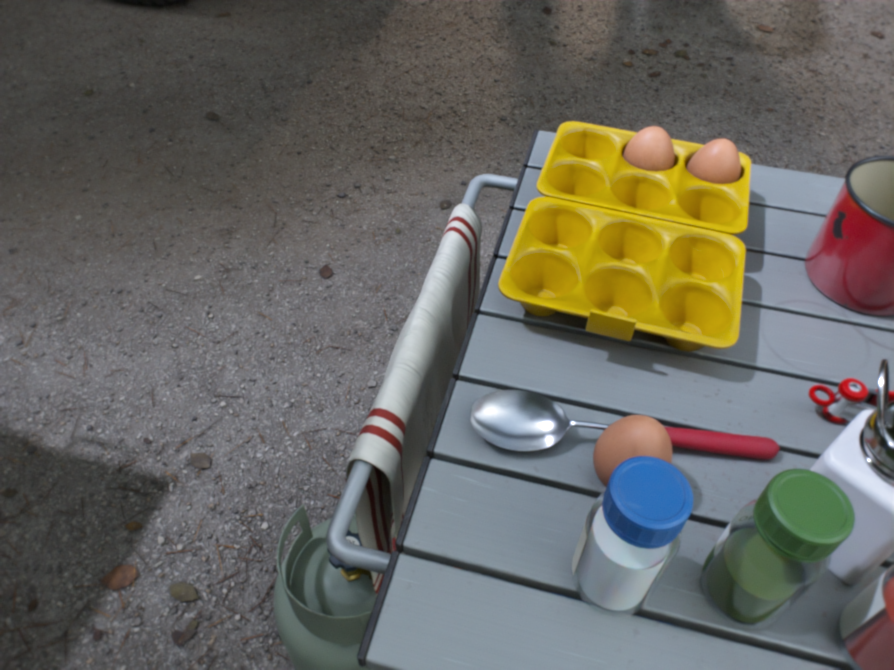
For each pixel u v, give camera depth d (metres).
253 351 1.579
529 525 0.399
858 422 0.362
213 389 1.507
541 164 0.635
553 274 0.515
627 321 0.446
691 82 2.415
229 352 1.576
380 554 0.406
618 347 0.490
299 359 1.566
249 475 1.369
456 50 2.543
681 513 0.301
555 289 0.518
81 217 1.881
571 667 0.349
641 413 0.453
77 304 1.668
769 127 2.232
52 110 2.233
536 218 0.539
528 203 0.596
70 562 1.247
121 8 2.729
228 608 1.192
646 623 0.364
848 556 0.366
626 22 2.716
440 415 0.449
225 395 1.496
